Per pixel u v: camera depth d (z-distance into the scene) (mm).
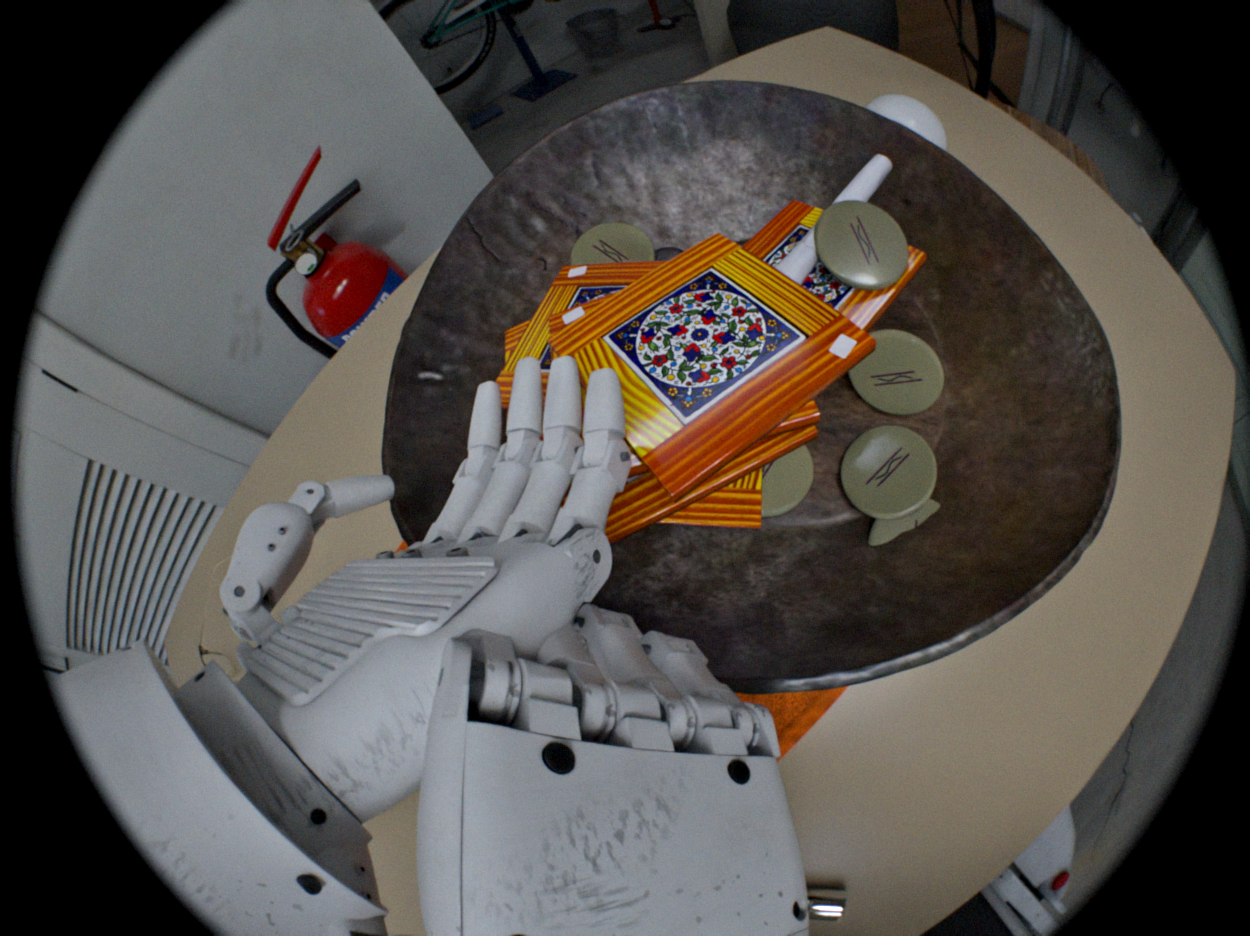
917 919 173
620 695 91
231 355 482
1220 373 170
